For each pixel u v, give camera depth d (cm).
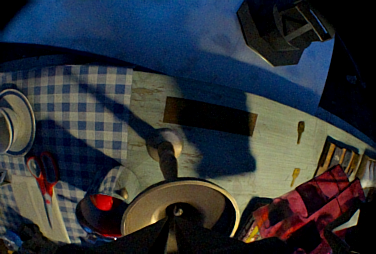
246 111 31.7
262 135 34.0
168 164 24.3
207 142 33.6
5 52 74.2
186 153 34.1
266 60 35.9
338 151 34.9
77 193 35.6
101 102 29.0
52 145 30.9
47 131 29.7
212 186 13.4
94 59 89.3
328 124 34.3
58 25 28.7
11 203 35.4
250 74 37.7
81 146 31.7
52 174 33.3
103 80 27.5
